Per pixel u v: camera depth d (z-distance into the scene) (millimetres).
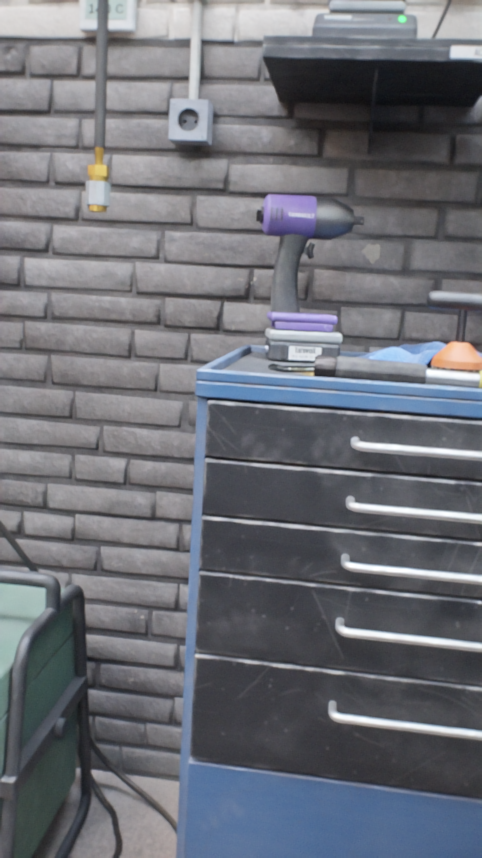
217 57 1369
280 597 992
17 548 1388
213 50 1368
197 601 1011
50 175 1450
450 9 1307
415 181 1358
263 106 1372
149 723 1615
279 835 1054
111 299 1470
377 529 960
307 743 1021
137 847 1433
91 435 1520
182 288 1446
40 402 1523
